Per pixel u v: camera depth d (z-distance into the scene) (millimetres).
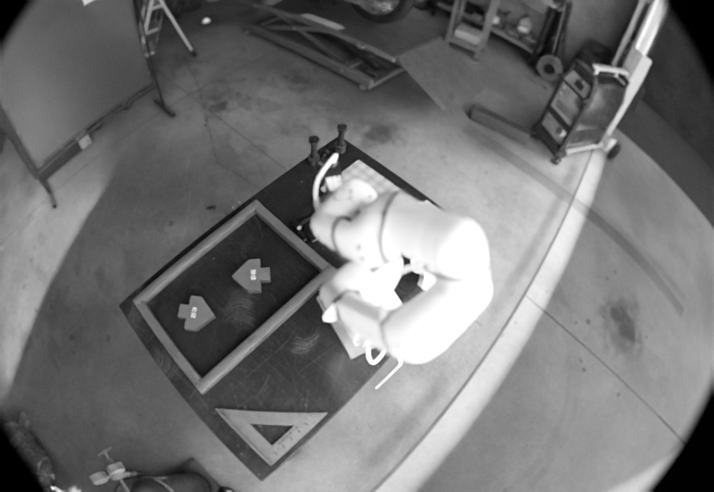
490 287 491
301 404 762
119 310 1665
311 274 943
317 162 703
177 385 749
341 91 2761
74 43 1525
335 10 2688
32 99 1480
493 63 3343
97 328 1587
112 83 2001
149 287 852
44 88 1521
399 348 454
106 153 2275
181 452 1322
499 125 2621
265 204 1052
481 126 2682
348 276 620
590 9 2767
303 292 887
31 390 1287
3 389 1219
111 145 2322
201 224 2003
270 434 715
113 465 703
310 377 799
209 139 2381
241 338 834
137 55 2024
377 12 2433
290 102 2644
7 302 1536
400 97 2779
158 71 2885
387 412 1533
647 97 3652
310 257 941
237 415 721
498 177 2387
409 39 2458
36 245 1798
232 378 778
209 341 821
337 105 2655
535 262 2031
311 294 896
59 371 1403
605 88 1958
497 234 2121
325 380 798
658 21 1719
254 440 693
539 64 3231
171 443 1338
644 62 1852
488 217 2186
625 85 2016
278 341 840
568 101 2194
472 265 440
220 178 2195
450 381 1627
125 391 1435
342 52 3127
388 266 642
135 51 1988
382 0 2106
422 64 2355
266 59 2994
